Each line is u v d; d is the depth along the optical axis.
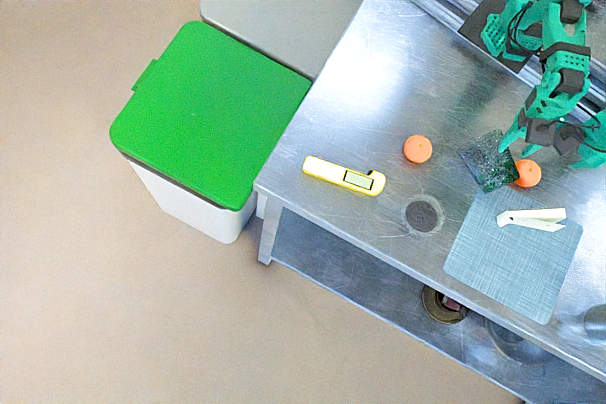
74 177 1.934
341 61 1.146
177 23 2.141
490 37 1.148
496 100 1.158
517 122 0.950
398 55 1.164
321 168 1.055
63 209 1.900
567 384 1.716
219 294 1.875
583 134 0.913
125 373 1.778
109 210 1.915
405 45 1.173
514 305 1.039
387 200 1.073
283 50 1.456
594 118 0.862
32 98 1.997
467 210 1.084
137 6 2.142
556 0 0.924
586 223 1.102
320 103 1.115
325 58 1.463
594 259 1.083
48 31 2.074
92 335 1.799
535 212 1.044
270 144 1.380
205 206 1.487
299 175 1.068
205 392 1.787
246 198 1.339
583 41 0.895
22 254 1.846
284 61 1.451
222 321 1.852
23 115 1.976
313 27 1.485
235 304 1.871
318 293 1.911
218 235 1.813
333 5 1.510
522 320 1.035
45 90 2.010
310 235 1.759
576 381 1.721
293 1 1.500
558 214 1.048
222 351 1.826
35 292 1.817
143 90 1.383
